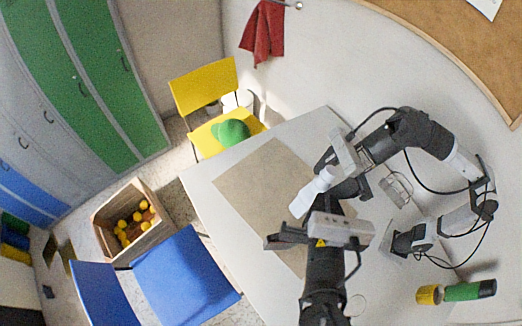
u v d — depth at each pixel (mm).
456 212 286
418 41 328
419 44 332
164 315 624
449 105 348
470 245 388
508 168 196
